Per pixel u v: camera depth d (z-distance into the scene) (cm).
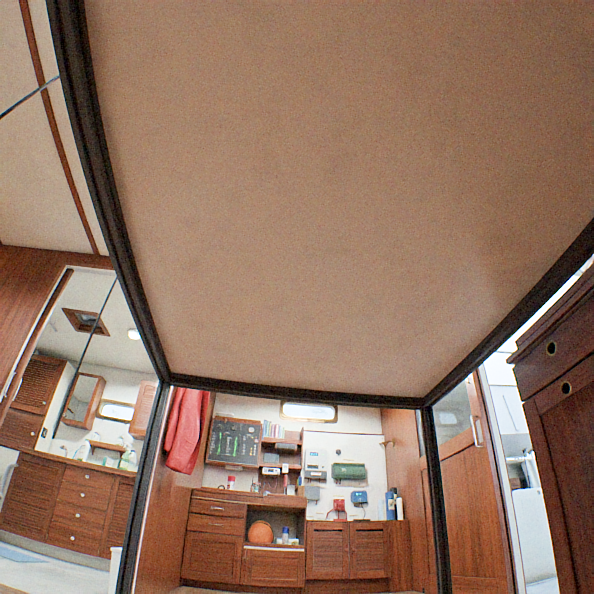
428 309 75.6
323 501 317.6
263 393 105.9
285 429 365.7
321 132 45.0
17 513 218.4
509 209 53.3
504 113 40.7
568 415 70.5
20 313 187.1
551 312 79.6
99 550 219.7
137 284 69.1
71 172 173.2
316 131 44.9
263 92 40.6
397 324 80.3
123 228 57.2
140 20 32.5
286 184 51.9
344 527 261.6
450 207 54.0
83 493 241.8
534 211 53.2
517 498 232.4
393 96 40.5
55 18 28.3
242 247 62.4
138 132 44.4
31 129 149.4
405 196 52.9
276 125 44.3
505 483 172.0
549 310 80.4
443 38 34.1
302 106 42.1
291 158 48.3
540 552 206.1
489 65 36.0
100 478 255.0
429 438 105.4
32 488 234.1
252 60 37.3
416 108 41.6
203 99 41.1
